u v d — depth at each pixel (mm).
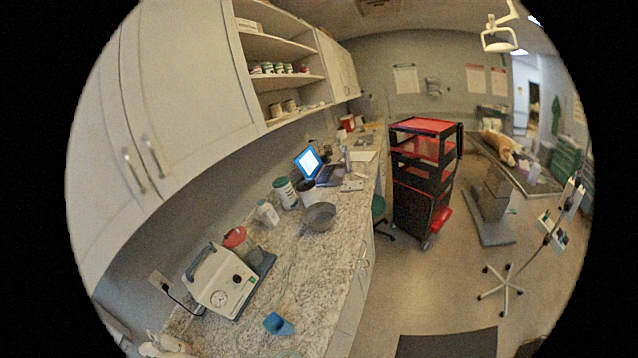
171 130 243
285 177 901
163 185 231
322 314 400
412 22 1396
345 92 1520
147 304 206
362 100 2475
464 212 1504
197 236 532
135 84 110
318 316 396
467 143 2490
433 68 1990
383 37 1970
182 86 241
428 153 1010
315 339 327
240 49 376
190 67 243
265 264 591
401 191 1319
